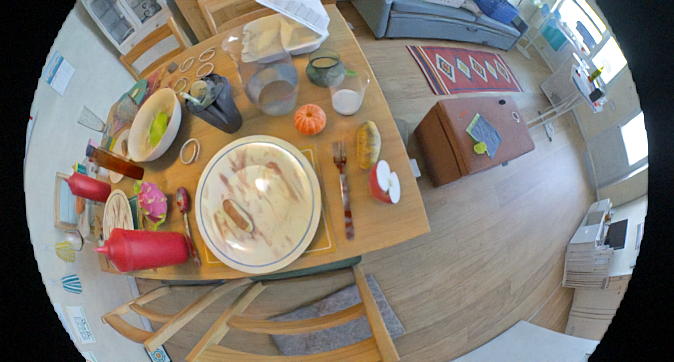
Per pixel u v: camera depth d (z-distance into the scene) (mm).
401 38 1469
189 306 385
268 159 372
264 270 312
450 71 1373
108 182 376
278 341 877
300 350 862
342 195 361
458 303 942
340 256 345
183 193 368
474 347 820
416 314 941
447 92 1311
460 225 1074
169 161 392
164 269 324
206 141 403
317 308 943
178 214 360
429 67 1373
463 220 1081
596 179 1129
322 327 339
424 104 1281
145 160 324
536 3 939
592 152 1187
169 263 274
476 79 1368
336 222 361
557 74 1055
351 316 346
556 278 878
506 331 803
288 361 236
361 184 378
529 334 575
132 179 380
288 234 337
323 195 368
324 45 473
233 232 342
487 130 795
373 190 325
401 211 365
